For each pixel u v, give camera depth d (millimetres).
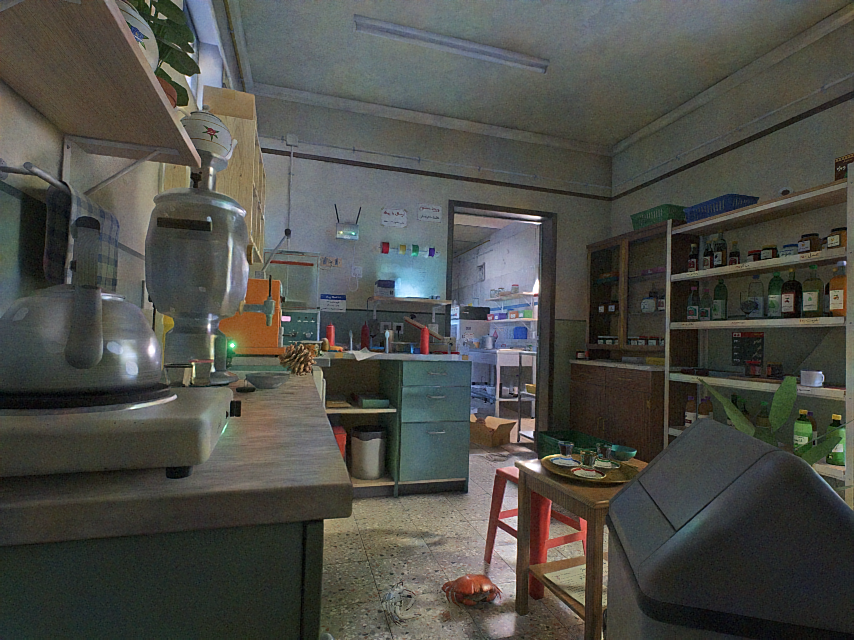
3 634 353
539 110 3332
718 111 2965
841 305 2026
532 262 5883
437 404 2748
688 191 3173
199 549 393
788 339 2491
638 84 2963
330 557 1936
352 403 2895
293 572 415
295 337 2588
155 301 1050
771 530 588
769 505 590
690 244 3041
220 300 1067
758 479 604
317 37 2594
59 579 364
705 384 1135
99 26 519
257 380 1118
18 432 366
